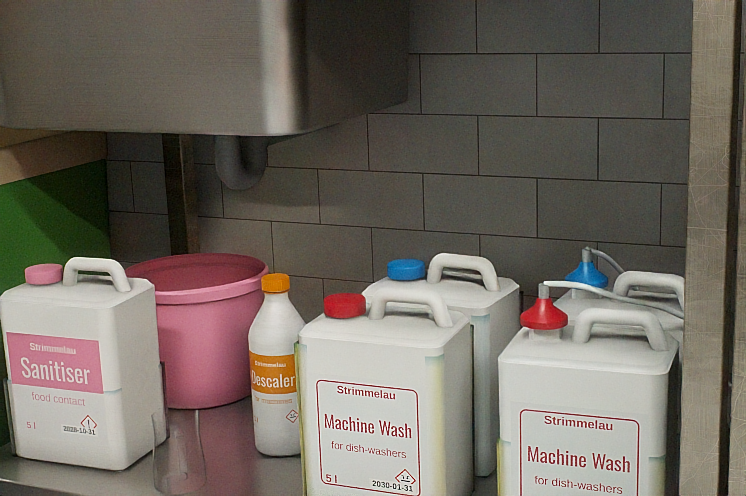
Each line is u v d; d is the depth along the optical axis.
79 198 1.938
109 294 1.583
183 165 2.094
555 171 1.892
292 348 1.599
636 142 1.827
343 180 2.054
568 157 1.877
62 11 1.514
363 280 2.084
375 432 1.391
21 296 1.594
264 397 1.614
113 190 2.265
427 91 1.951
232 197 2.157
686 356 1.156
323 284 2.120
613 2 1.792
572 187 1.886
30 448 1.648
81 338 1.568
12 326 1.607
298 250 2.125
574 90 1.848
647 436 1.246
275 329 1.593
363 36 1.574
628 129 1.827
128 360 1.597
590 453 1.273
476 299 1.497
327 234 2.092
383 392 1.374
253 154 1.795
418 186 1.997
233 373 1.824
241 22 1.411
